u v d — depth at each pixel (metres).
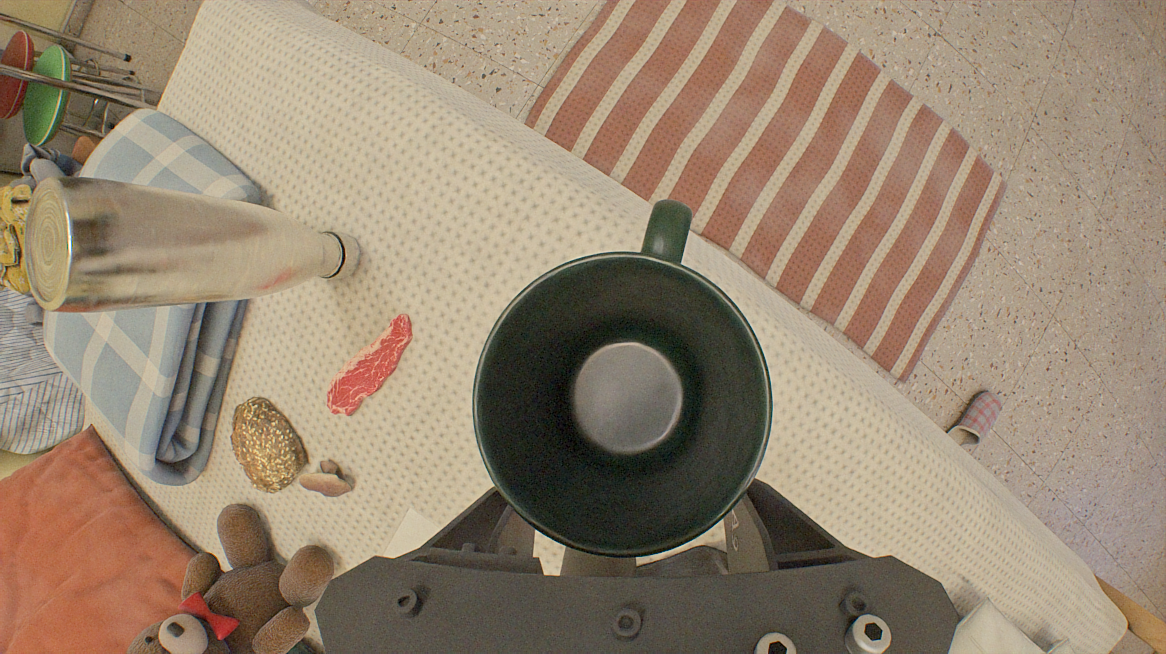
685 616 0.056
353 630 0.054
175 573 0.382
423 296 0.369
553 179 0.359
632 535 0.111
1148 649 0.919
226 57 0.357
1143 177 0.747
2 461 0.386
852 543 0.363
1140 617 0.351
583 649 0.052
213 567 0.351
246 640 0.309
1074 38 0.727
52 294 0.118
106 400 0.313
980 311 0.871
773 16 0.828
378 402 0.386
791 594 0.056
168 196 0.167
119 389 0.312
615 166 0.908
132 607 0.319
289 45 0.354
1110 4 0.683
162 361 0.313
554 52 0.894
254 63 0.355
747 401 0.117
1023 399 0.882
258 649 0.308
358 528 0.409
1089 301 0.824
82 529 0.334
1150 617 0.336
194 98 0.367
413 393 0.381
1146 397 0.825
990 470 0.915
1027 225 0.826
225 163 0.343
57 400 0.473
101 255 0.126
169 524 0.453
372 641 0.053
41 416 0.442
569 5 0.876
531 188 0.353
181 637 0.247
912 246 0.867
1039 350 0.861
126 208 0.138
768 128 0.869
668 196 0.904
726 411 0.138
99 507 0.369
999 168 0.818
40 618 0.240
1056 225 0.814
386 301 0.373
